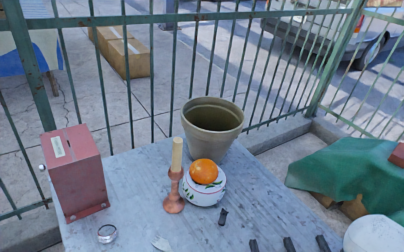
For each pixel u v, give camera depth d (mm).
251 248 759
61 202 726
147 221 796
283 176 2104
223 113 1069
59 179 678
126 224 779
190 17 1237
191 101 1018
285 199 934
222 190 855
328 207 1886
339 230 1754
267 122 2244
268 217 863
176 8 1177
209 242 766
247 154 1108
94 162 714
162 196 878
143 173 949
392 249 376
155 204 849
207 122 1098
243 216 854
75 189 728
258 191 949
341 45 2197
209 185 848
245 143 2184
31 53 928
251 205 894
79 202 765
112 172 935
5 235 1327
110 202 834
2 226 1363
